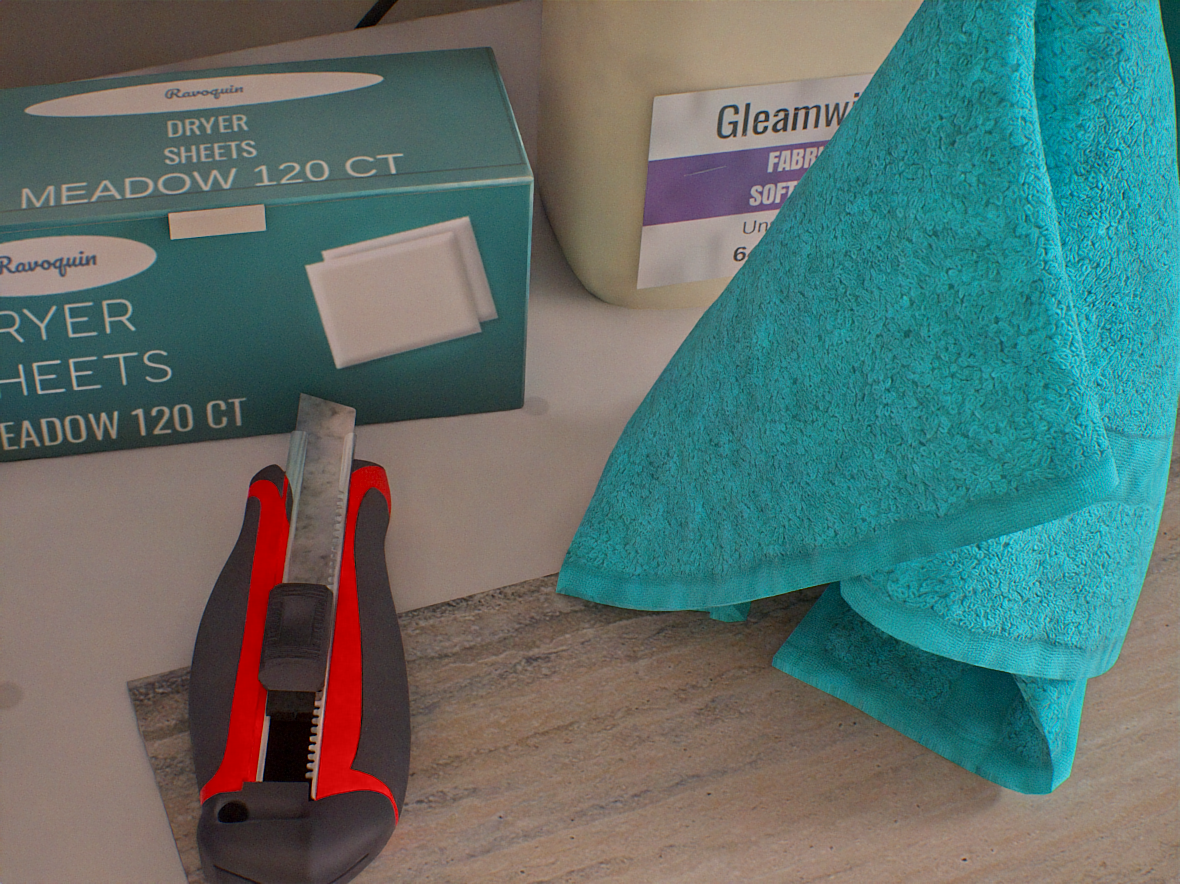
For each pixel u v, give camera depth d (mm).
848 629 581
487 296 618
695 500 555
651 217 662
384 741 521
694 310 696
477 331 627
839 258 472
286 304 604
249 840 491
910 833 534
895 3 626
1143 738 561
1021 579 493
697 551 553
